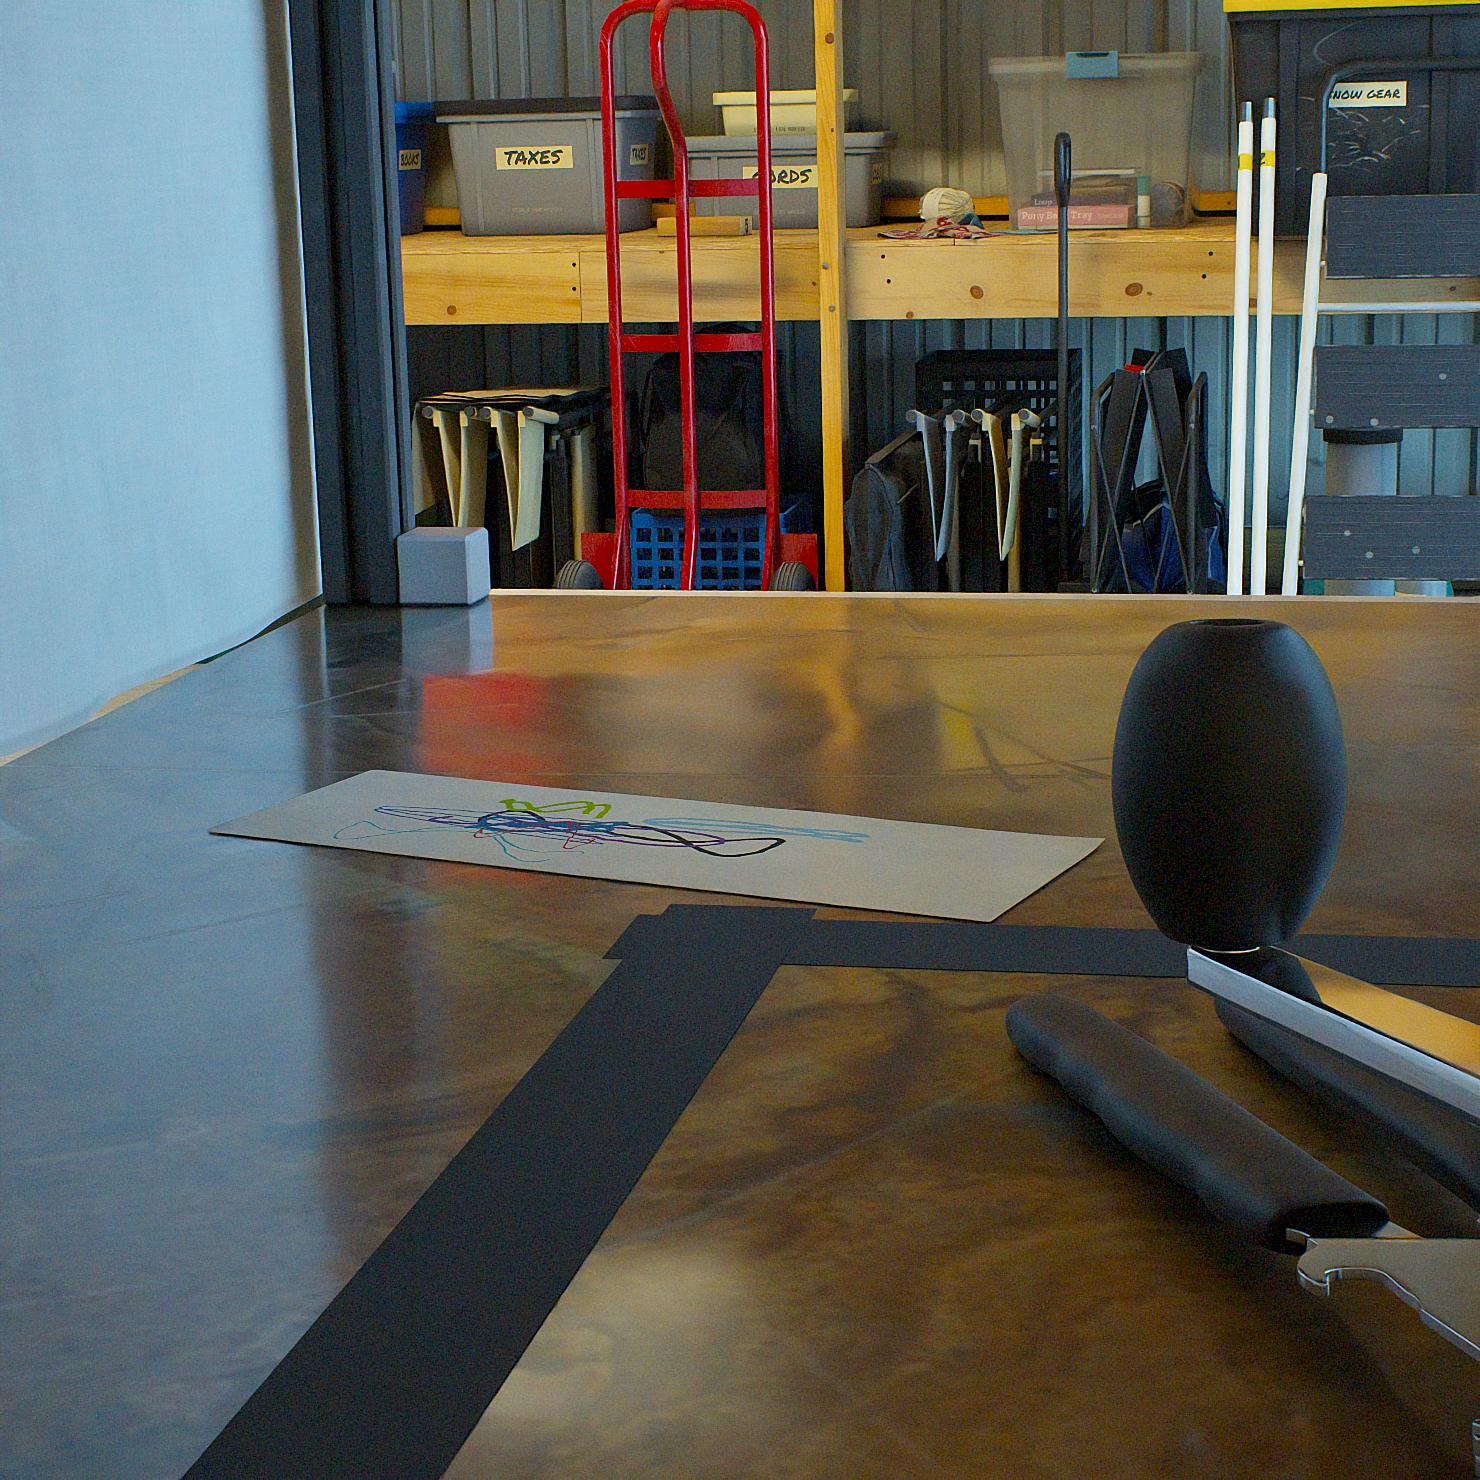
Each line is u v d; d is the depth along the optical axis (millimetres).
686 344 5357
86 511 898
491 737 852
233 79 1011
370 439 1076
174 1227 477
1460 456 6315
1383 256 4995
